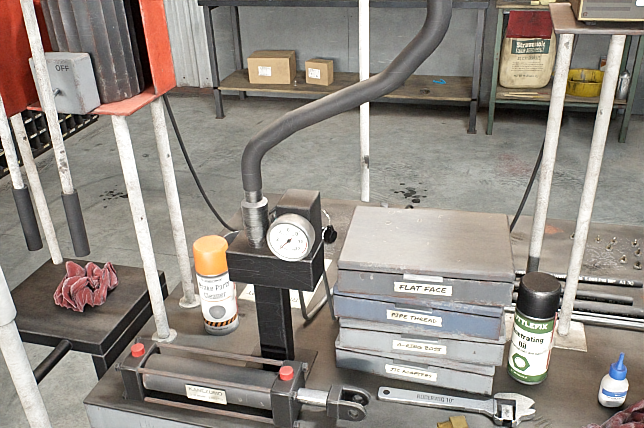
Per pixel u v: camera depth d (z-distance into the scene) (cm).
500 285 93.1
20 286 127.0
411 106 502.6
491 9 455.3
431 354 102.6
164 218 351.9
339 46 499.4
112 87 99.2
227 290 116.0
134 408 104.2
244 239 100.8
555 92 94.6
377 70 500.4
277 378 98.2
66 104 95.0
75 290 117.0
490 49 469.0
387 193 367.9
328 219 146.2
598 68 443.6
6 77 96.0
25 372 100.7
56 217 358.4
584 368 108.1
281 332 105.0
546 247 142.8
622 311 118.9
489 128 439.4
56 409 226.3
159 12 101.6
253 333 120.1
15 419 222.8
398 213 109.7
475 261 95.2
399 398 102.4
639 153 403.3
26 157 121.8
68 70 92.0
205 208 360.6
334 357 113.2
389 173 392.2
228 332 120.0
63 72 92.4
